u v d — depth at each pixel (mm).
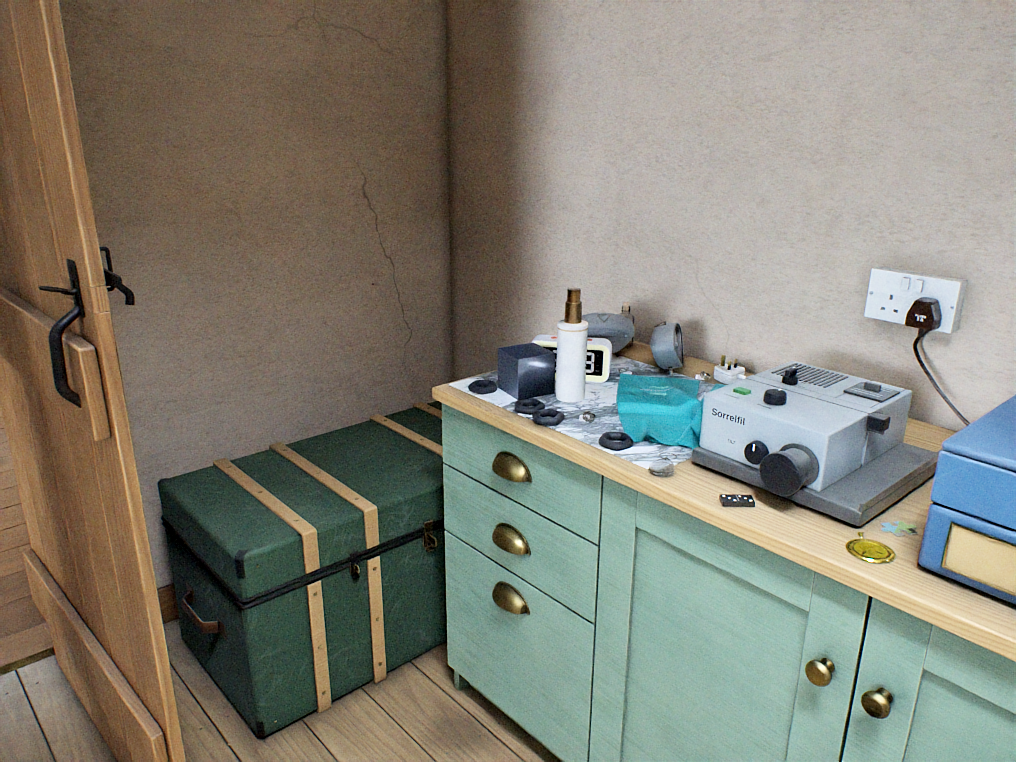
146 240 1770
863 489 1081
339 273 2116
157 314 1828
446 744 1655
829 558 972
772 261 1564
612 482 1252
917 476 1126
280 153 1924
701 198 1655
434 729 1694
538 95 1938
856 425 1095
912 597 899
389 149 2121
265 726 1649
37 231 1117
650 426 1331
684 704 1251
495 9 1984
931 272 1346
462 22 2085
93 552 1323
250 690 1623
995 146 1235
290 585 1601
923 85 1292
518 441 1409
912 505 1101
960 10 1230
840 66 1384
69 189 965
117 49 1637
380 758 1618
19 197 1146
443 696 1788
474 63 2085
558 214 1976
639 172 1760
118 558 1207
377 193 2131
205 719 1717
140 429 1870
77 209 963
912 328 1390
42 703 1759
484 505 1532
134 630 1238
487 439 1477
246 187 1890
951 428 1378
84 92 1617
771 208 1541
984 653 871
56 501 1448
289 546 1574
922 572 944
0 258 1327
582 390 1464
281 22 1845
